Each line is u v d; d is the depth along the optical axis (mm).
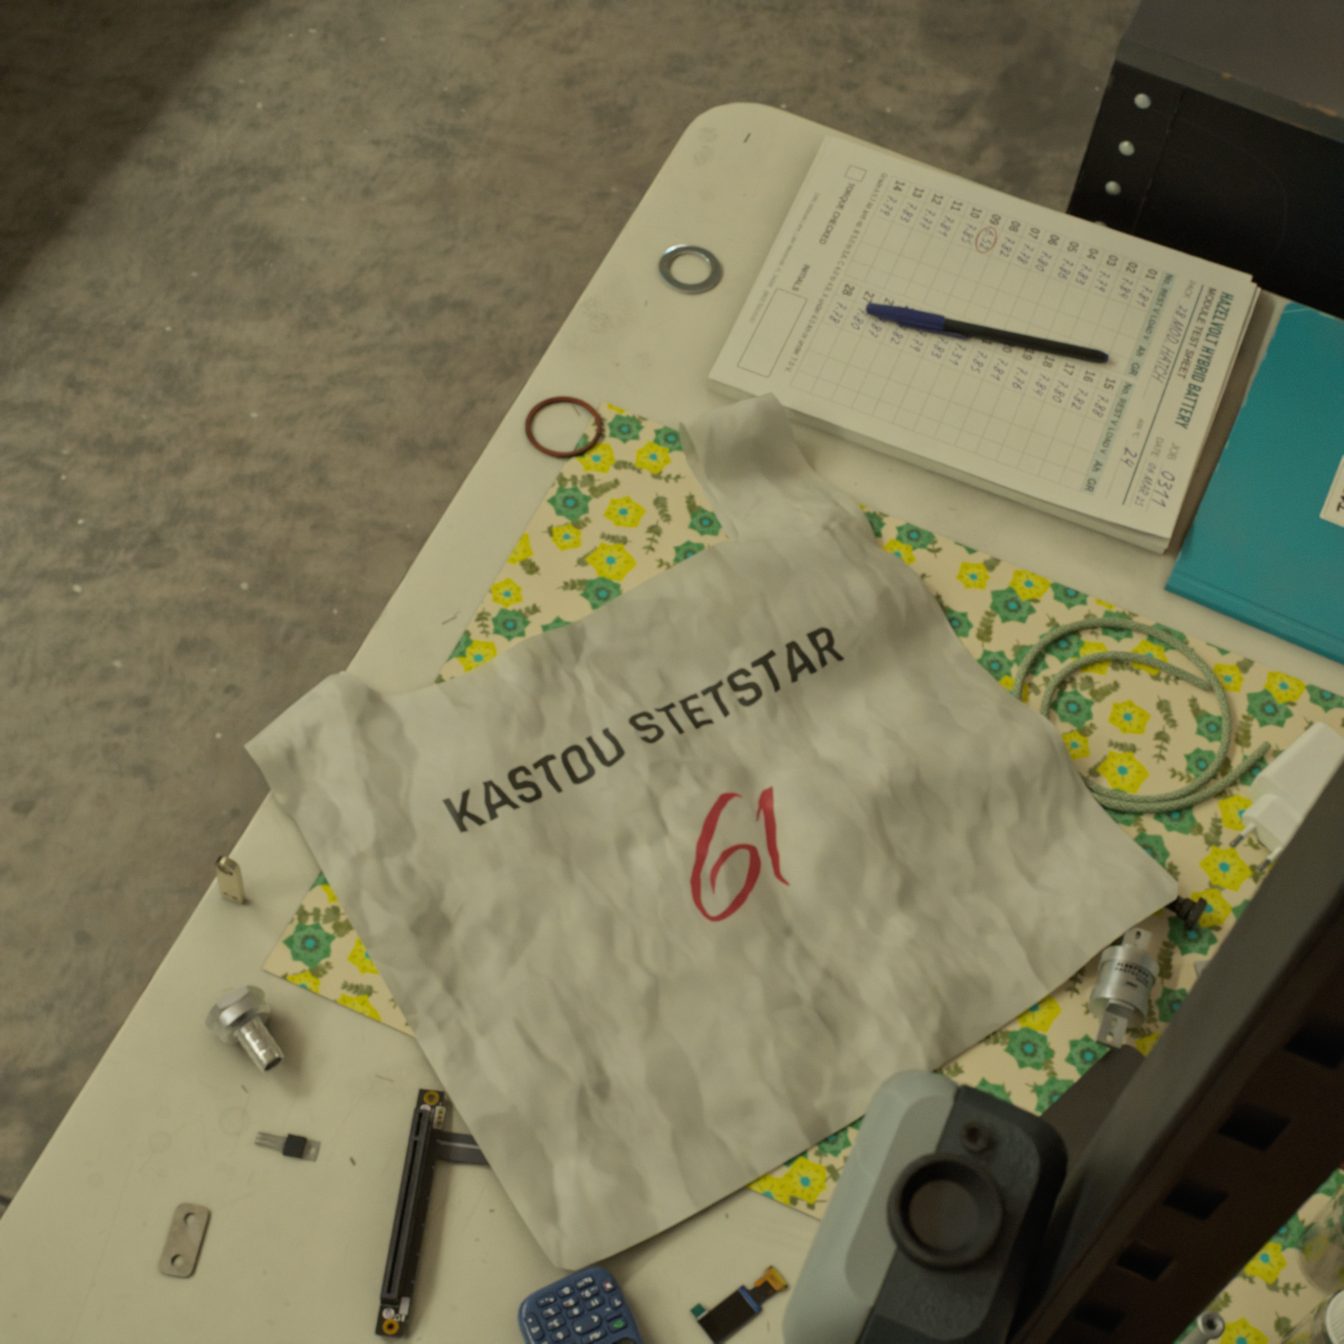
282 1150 1034
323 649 2074
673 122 2479
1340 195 1323
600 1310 992
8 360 2220
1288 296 1399
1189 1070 335
